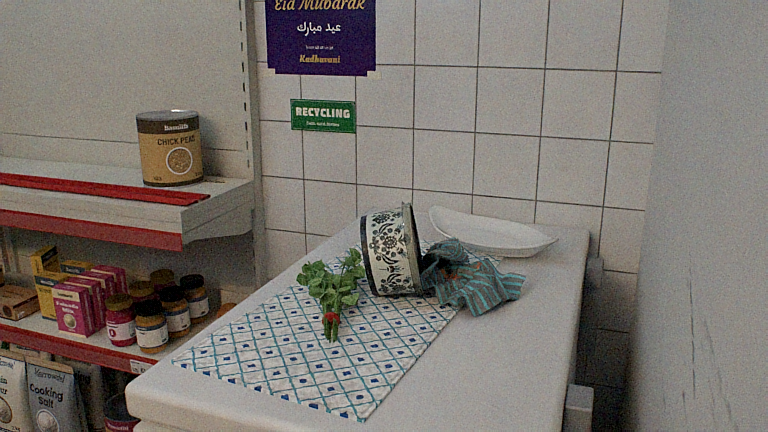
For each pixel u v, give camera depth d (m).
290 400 0.755
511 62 1.385
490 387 0.786
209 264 1.797
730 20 0.537
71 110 1.825
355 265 1.067
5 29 1.833
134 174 1.708
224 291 1.804
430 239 1.336
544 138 1.405
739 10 0.499
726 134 0.510
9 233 2.038
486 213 1.499
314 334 0.913
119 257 1.913
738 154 0.455
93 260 1.955
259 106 1.633
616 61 1.310
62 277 1.698
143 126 1.517
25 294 1.791
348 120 1.555
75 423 1.697
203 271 1.812
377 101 1.518
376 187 1.580
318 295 0.970
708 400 0.467
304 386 0.779
